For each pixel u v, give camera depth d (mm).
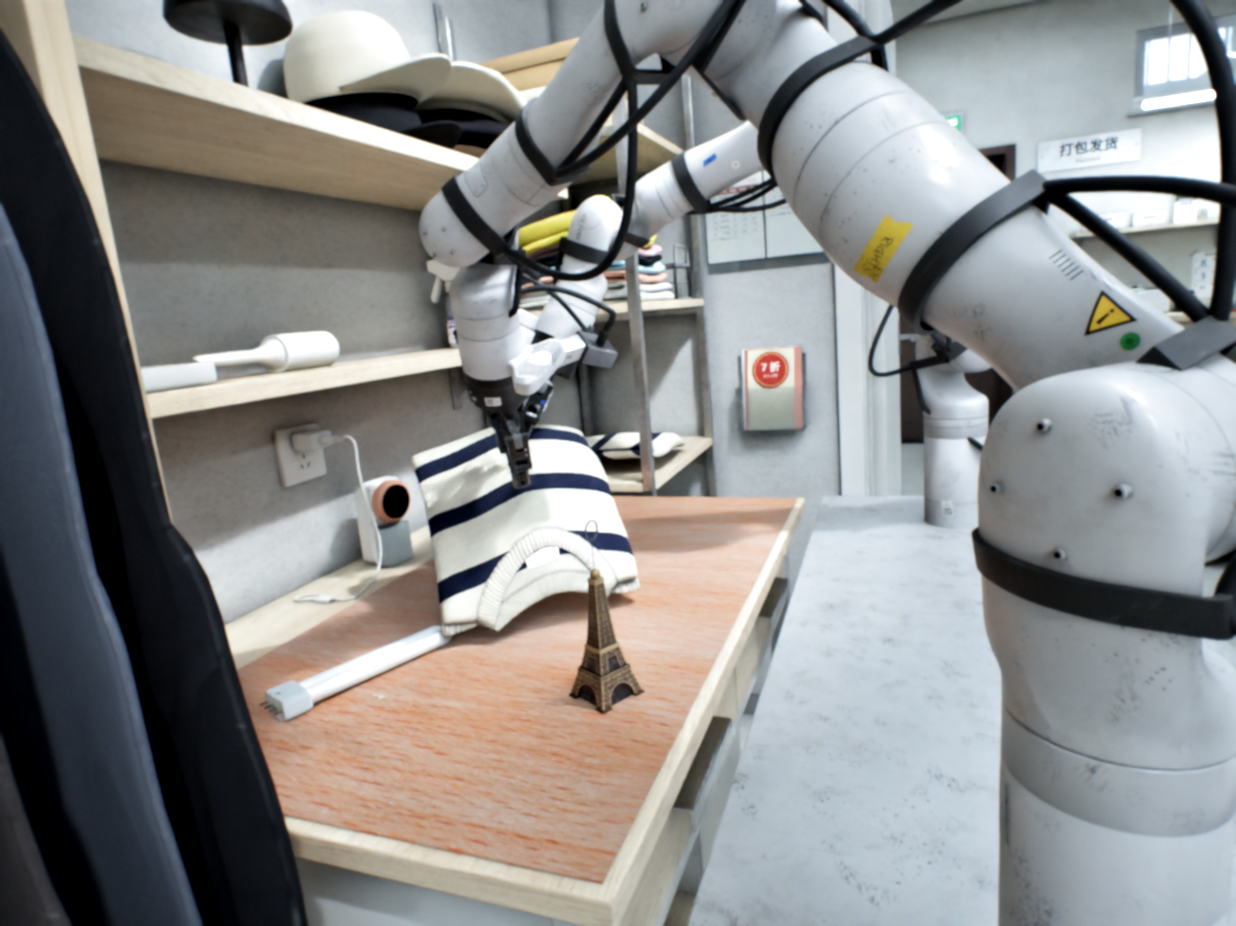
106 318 352
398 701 746
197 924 339
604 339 869
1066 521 294
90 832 367
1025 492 308
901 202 374
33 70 387
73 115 401
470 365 812
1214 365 306
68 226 352
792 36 504
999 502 323
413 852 531
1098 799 307
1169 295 322
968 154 373
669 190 972
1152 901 306
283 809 589
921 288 380
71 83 400
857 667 740
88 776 355
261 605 1061
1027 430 304
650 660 787
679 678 743
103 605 316
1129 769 299
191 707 386
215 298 996
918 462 5111
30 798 367
